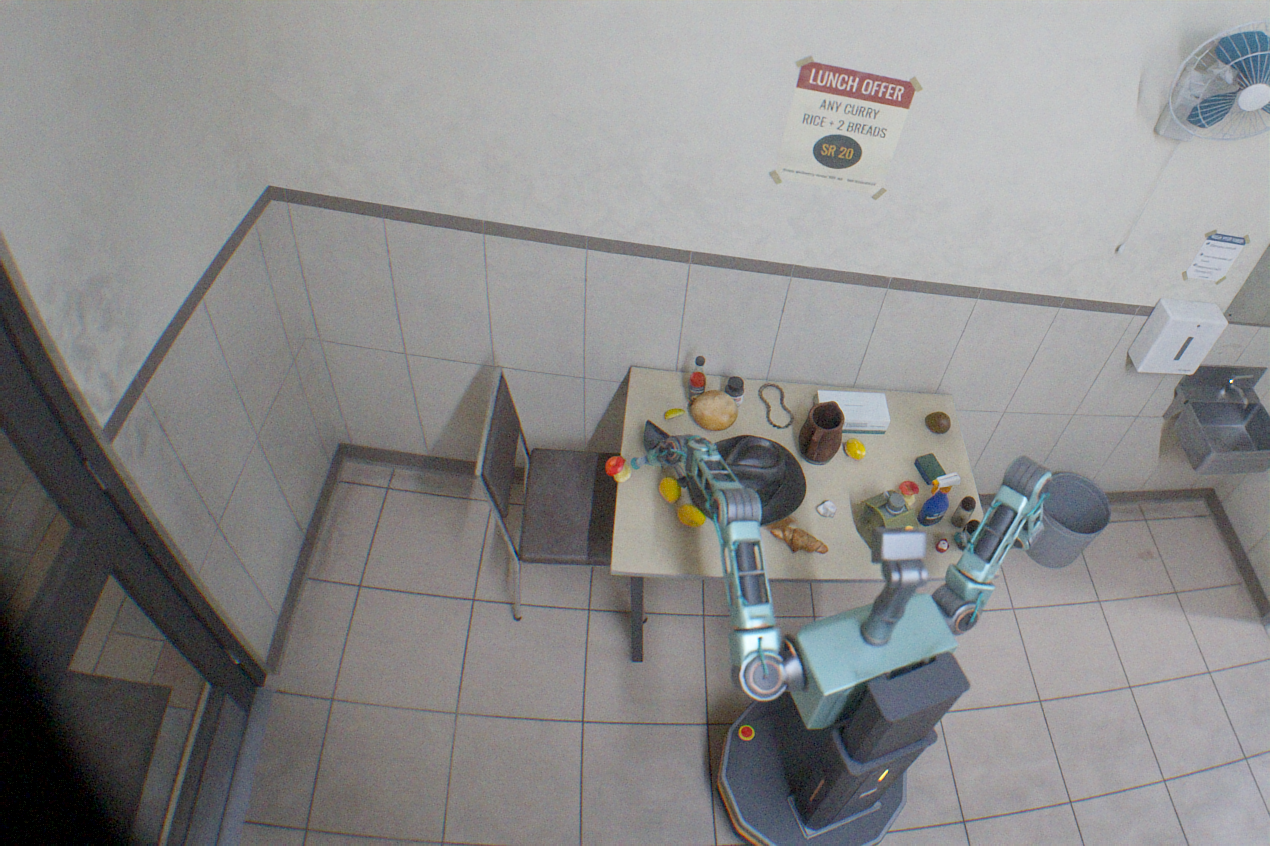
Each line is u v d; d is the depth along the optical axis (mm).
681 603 2417
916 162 2140
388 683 1733
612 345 2234
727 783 1800
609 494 2182
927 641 1549
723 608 2470
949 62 1982
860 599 2719
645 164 1910
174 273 1183
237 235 1443
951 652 1471
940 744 2357
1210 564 3471
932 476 2384
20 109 700
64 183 822
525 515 1996
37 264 767
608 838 1701
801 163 2040
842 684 1398
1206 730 2725
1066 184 2327
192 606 1232
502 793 1662
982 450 3037
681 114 1858
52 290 805
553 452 2204
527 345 2143
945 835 2093
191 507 1235
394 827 1437
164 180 1121
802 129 1980
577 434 2423
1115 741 2576
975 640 2751
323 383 1992
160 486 1119
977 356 2686
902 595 1379
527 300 2048
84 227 883
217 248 1354
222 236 1373
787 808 1806
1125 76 2150
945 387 2743
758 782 1836
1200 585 3346
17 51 676
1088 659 2844
